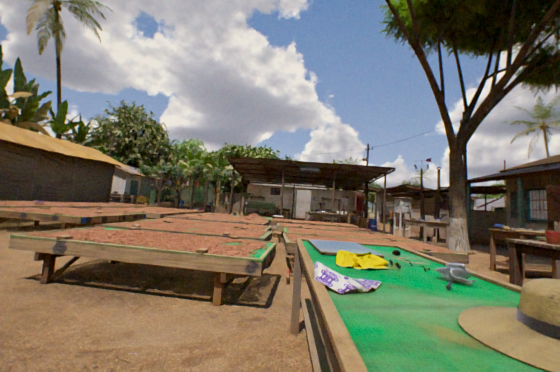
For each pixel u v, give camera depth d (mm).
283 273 3656
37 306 2028
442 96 7038
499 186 10909
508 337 535
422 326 607
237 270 2296
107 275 2948
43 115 18796
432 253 3631
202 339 1751
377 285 907
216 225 5322
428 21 7091
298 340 1834
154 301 2326
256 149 30626
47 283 2534
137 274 3085
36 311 1943
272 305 2450
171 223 4965
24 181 10559
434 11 6967
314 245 1694
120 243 2541
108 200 15509
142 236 3033
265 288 2938
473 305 782
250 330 1930
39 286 2451
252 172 14955
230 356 1581
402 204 8922
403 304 750
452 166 7619
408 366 440
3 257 3328
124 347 1583
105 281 2748
